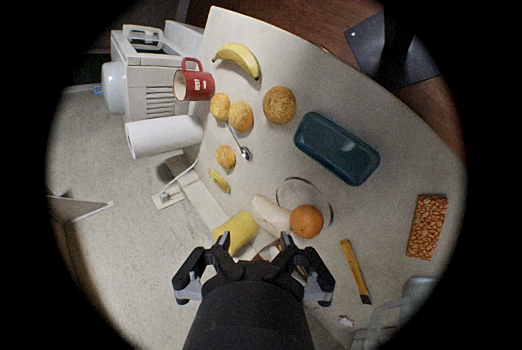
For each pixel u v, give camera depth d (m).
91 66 0.928
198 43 0.482
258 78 0.293
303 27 0.905
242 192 0.484
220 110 0.381
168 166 0.637
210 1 1.305
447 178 0.156
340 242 0.297
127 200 0.495
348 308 0.343
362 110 0.212
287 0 0.881
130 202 0.496
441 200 0.159
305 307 0.469
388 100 0.183
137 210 0.491
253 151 0.395
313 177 0.307
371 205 0.245
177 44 0.570
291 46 0.245
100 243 0.372
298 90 0.268
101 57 1.091
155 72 0.407
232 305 0.068
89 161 0.504
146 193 0.545
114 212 0.448
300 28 0.920
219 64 0.373
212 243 0.536
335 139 0.249
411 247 0.201
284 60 0.263
